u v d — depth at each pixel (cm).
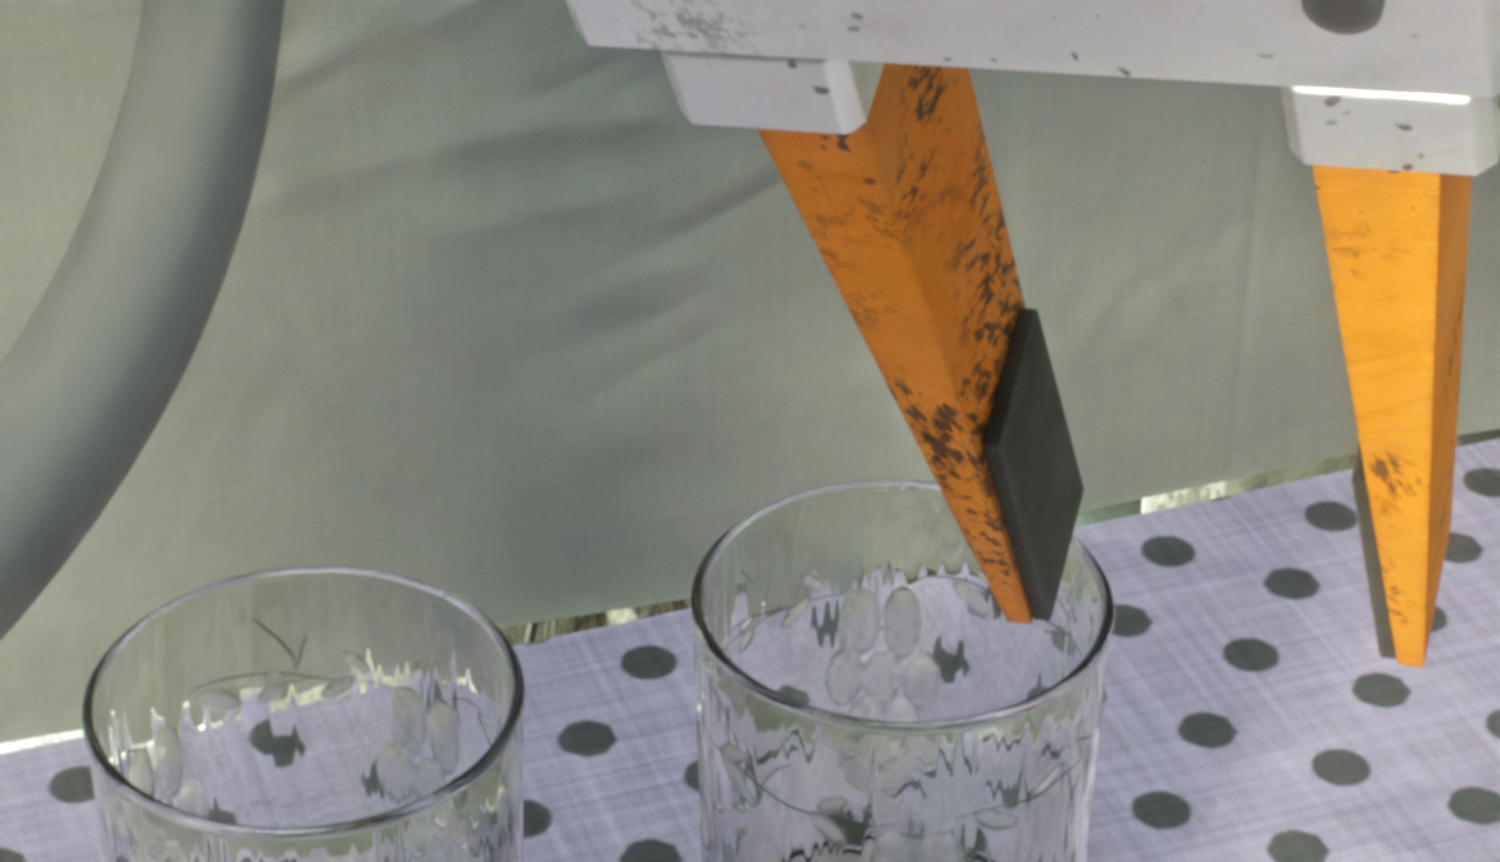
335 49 82.1
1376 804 86.8
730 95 30.7
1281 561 95.2
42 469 13.6
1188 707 89.9
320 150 83.2
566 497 90.9
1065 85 89.6
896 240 32.6
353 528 89.2
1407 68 27.2
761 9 28.7
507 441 89.5
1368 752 88.5
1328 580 94.5
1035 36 28.1
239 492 86.9
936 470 35.8
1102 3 27.5
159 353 14.4
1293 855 85.2
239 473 86.6
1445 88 27.3
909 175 32.4
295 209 83.7
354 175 84.0
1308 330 96.6
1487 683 90.9
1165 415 96.4
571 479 90.6
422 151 84.4
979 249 34.8
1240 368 96.5
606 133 85.6
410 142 84.2
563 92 84.7
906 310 33.5
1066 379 94.5
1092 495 96.9
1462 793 87.2
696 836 85.6
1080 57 28.1
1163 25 27.5
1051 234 91.8
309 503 88.1
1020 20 27.9
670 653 91.6
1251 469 98.5
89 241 14.6
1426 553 34.7
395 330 86.7
